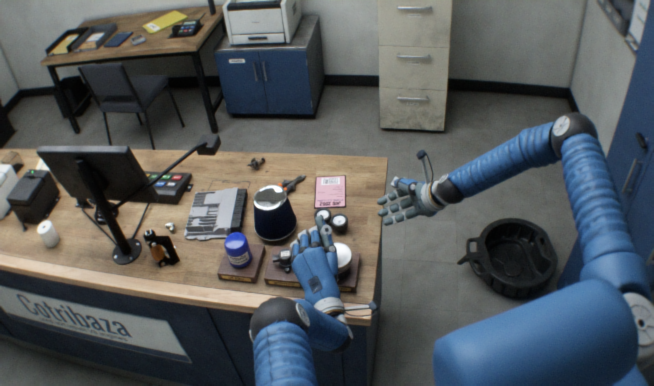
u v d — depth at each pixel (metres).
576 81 3.337
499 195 2.901
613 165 1.656
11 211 1.865
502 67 3.534
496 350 0.394
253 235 1.639
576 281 2.017
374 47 3.647
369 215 1.652
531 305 0.437
